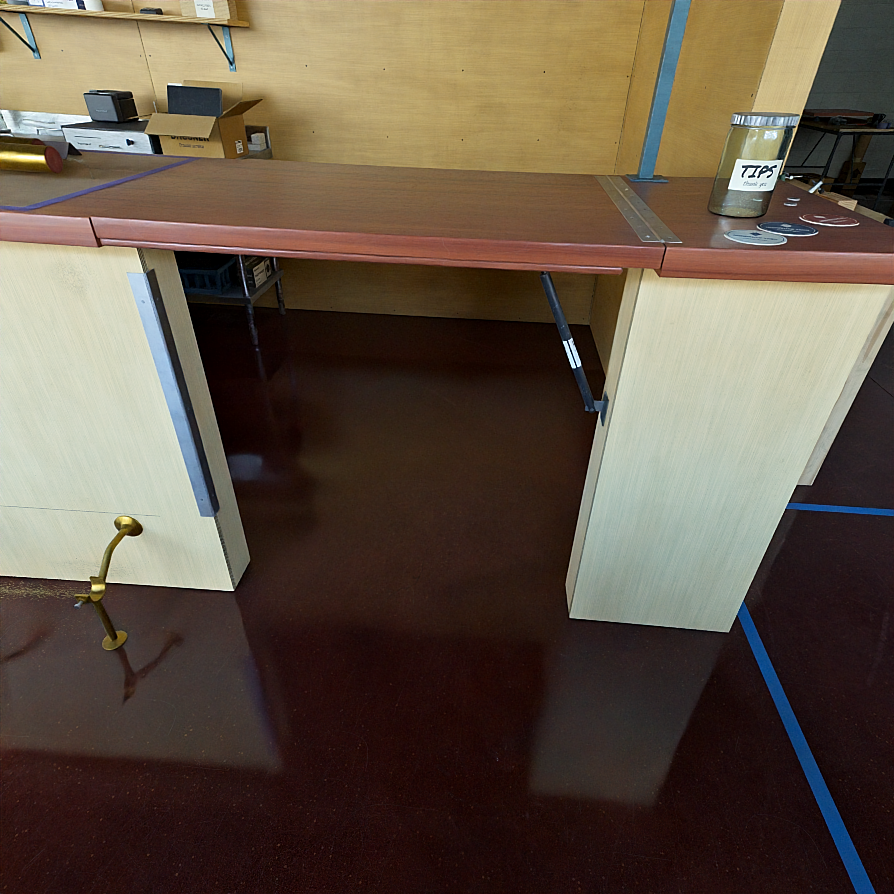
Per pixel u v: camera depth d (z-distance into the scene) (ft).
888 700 4.882
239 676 4.883
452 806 4.083
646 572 5.028
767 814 4.117
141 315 4.036
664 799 4.167
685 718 4.673
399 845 3.882
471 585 5.773
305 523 6.485
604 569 5.051
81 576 5.671
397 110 9.805
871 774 4.378
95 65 9.857
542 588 5.764
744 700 4.824
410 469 7.389
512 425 8.352
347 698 4.734
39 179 4.147
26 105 10.296
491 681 4.890
